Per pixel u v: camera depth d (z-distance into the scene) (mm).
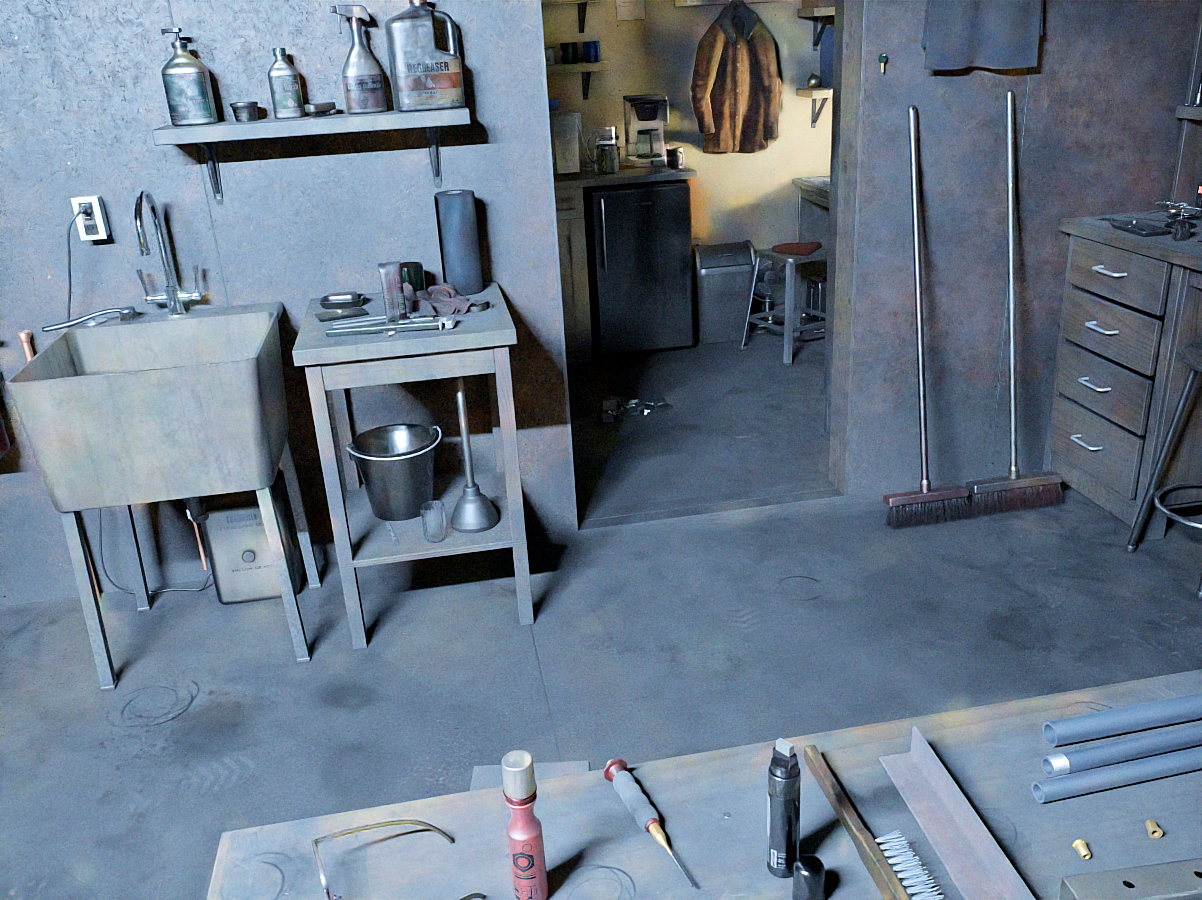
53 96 2667
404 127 2692
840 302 3388
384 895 956
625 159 5289
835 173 3696
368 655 2783
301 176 2849
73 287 2846
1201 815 996
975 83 3104
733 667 2642
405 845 1014
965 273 3329
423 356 2553
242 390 2441
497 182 2952
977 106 3132
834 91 3620
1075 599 2858
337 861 999
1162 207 3372
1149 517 3115
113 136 2727
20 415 2376
